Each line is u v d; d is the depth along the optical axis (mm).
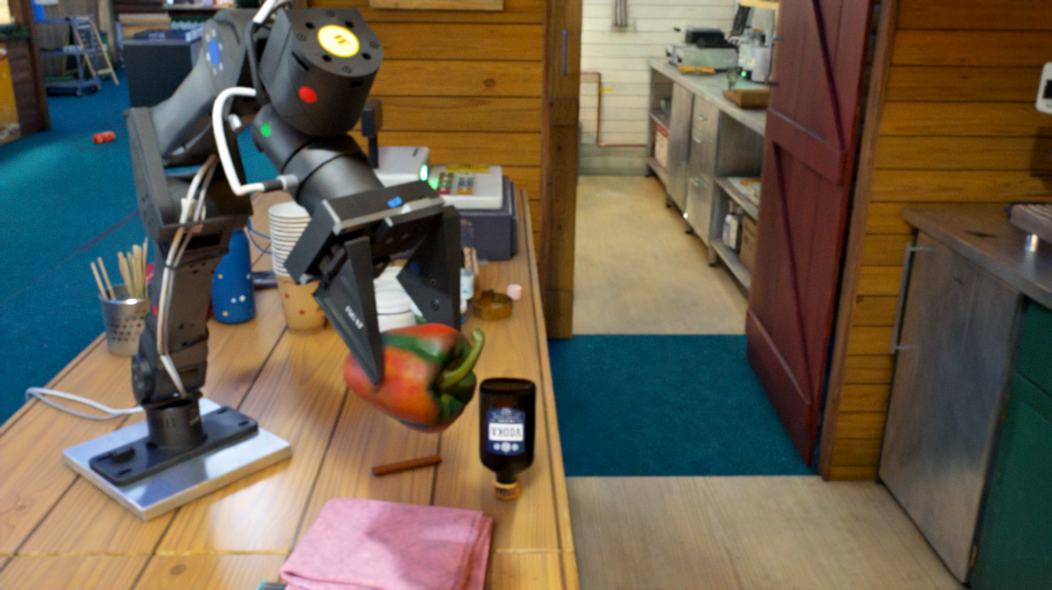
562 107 3608
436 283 662
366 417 1223
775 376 3271
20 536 958
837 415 2811
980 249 2199
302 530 975
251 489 1050
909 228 2619
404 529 952
